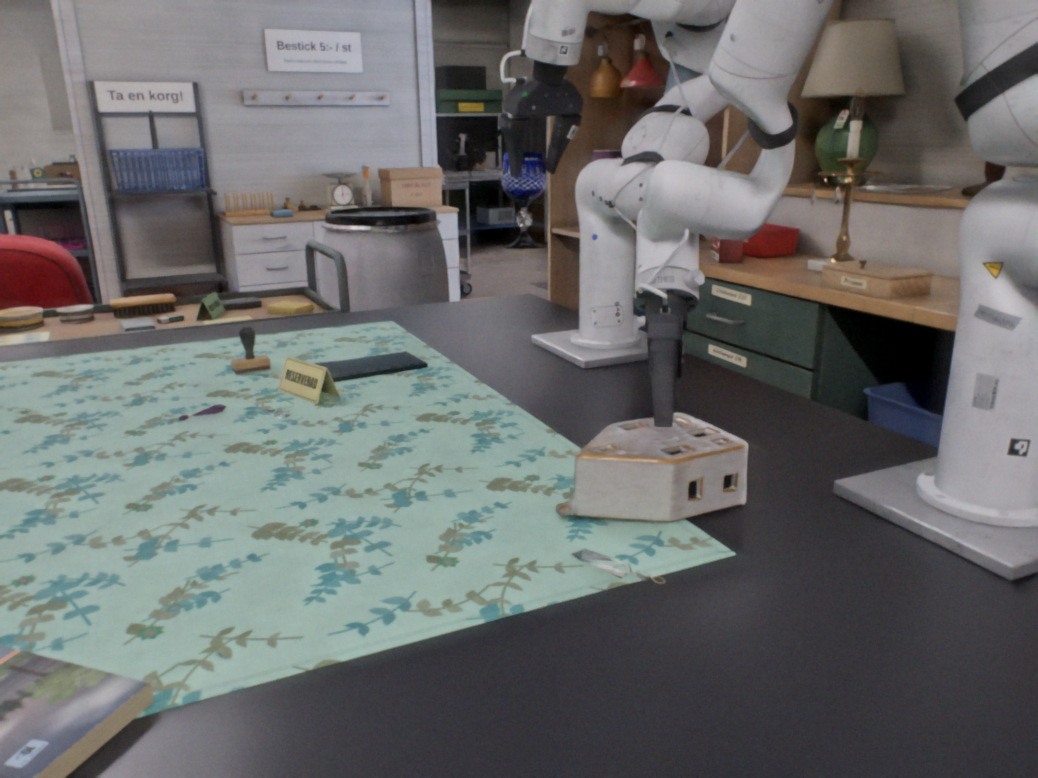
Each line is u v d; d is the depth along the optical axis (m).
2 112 8.574
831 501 0.863
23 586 0.725
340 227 2.995
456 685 0.586
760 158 0.924
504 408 1.166
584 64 3.310
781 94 0.812
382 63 4.478
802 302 1.906
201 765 0.517
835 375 1.934
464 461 0.981
